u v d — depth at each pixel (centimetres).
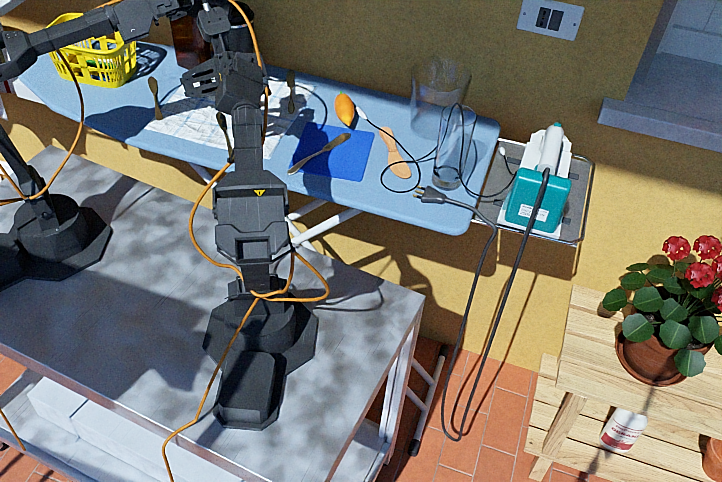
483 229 179.2
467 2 139.0
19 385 181.8
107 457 169.5
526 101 149.7
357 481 168.9
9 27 186.5
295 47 160.1
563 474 189.1
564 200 120.3
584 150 153.2
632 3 128.5
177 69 158.6
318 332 131.4
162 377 122.7
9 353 127.9
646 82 147.3
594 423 184.8
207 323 131.4
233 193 94.6
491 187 137.9
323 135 144.1
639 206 158.4
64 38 113.5
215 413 117.4
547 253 177.5
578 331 166.8
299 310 133.6
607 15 131.5
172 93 152.0
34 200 128.5
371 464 172.1
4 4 154.6
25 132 215.2
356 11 148.6
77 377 121.7
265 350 122.8
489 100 152.6
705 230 156.9
